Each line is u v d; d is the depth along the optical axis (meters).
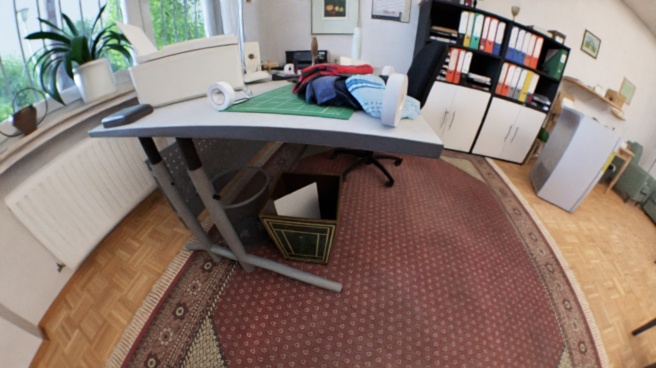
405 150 0.243
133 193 0.939
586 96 1.212
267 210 0.672
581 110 1.340
